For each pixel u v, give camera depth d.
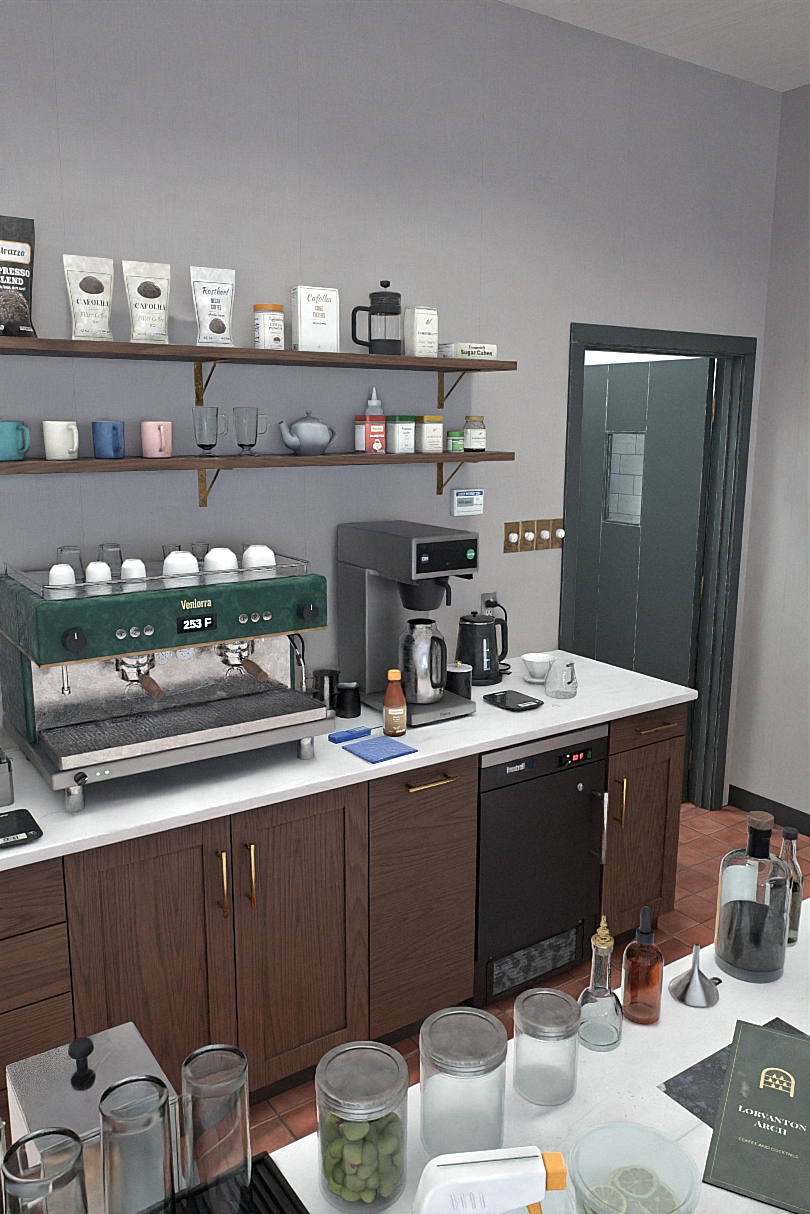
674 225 3.638
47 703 2.234
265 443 2.818
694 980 1.202
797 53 3.452
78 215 2.420
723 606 4.201
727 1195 0.902
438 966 2.696
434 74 2.938
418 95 2.918
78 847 1.998
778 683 4.170
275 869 2.338
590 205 3.383
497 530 3.384
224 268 2.659
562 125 3.253
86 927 2.074
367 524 2.924
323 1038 2.502
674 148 3.571
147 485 2.636
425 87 2.927
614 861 3.064
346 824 2.429
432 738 2.632
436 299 3.077
